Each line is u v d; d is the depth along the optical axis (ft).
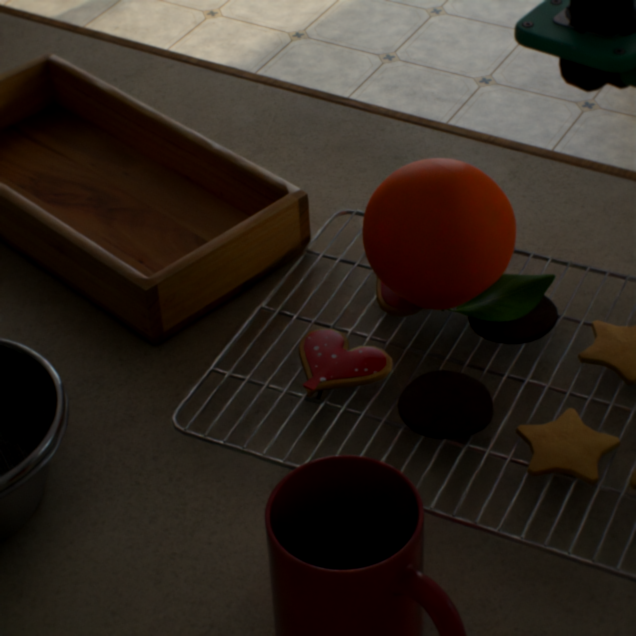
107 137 3.847
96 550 2.770
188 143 3.589
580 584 2.661
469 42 10.345
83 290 3.344
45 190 3.663
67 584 2.709
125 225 3.532
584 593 2.645
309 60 10.243
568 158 3.746
